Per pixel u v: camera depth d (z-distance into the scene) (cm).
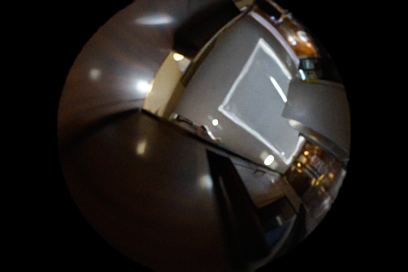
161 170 22.2
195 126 123.3
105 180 7.5
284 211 27.5
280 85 209.9
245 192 32.5
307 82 23.9
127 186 11.2
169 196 16.2
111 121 23.2
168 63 48.6
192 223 11.7
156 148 29.2
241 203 29.1
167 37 22.9
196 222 12.3
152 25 9.3
